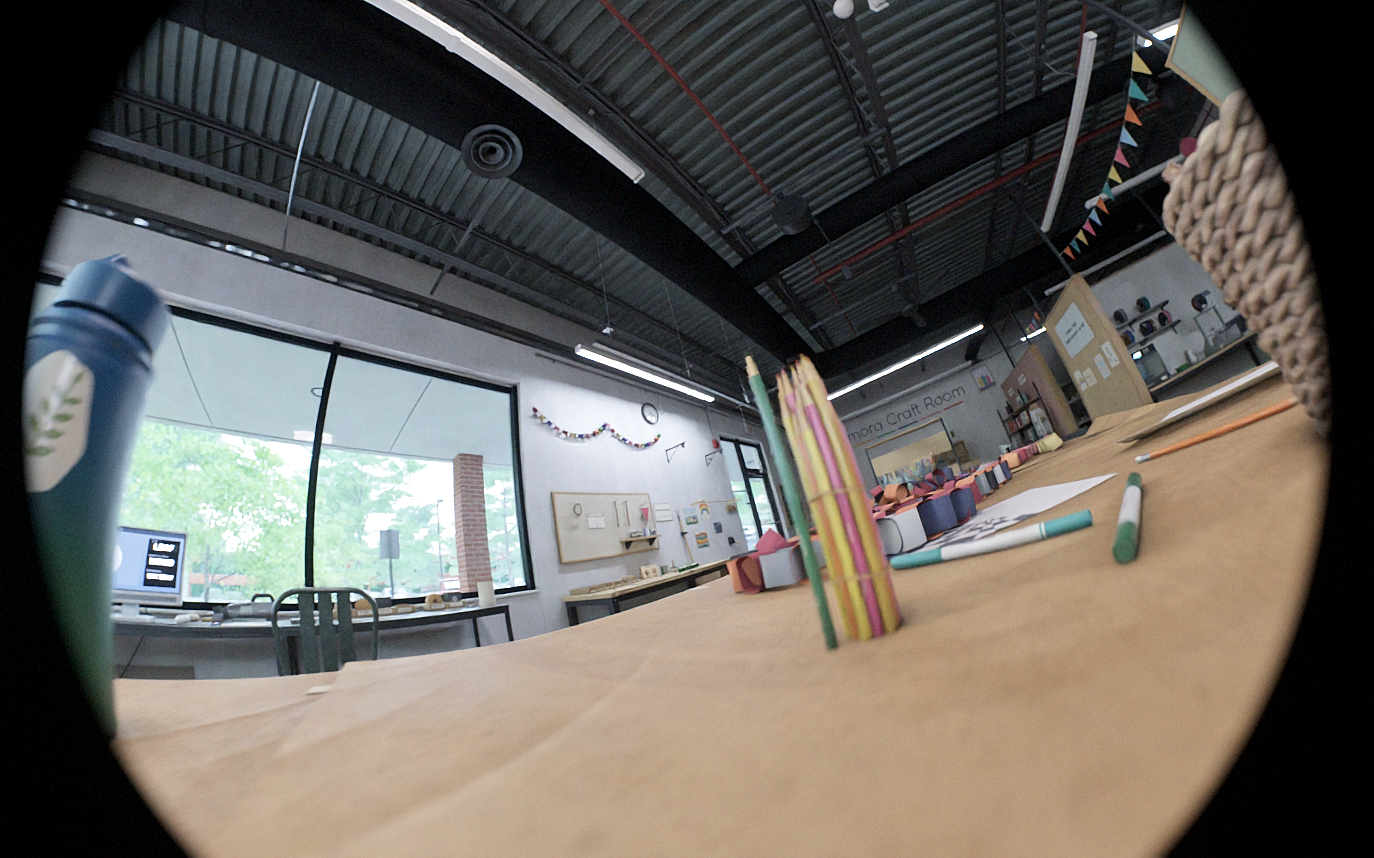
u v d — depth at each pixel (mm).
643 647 279
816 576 181
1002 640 100
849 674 131
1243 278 51
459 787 63
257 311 1542
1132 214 2493
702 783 69
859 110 2335
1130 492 136
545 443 3289
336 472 15137
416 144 1913
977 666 92
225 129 1032
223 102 904
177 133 828
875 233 3901
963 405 7324
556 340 4058
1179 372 1994
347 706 110
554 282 3705
